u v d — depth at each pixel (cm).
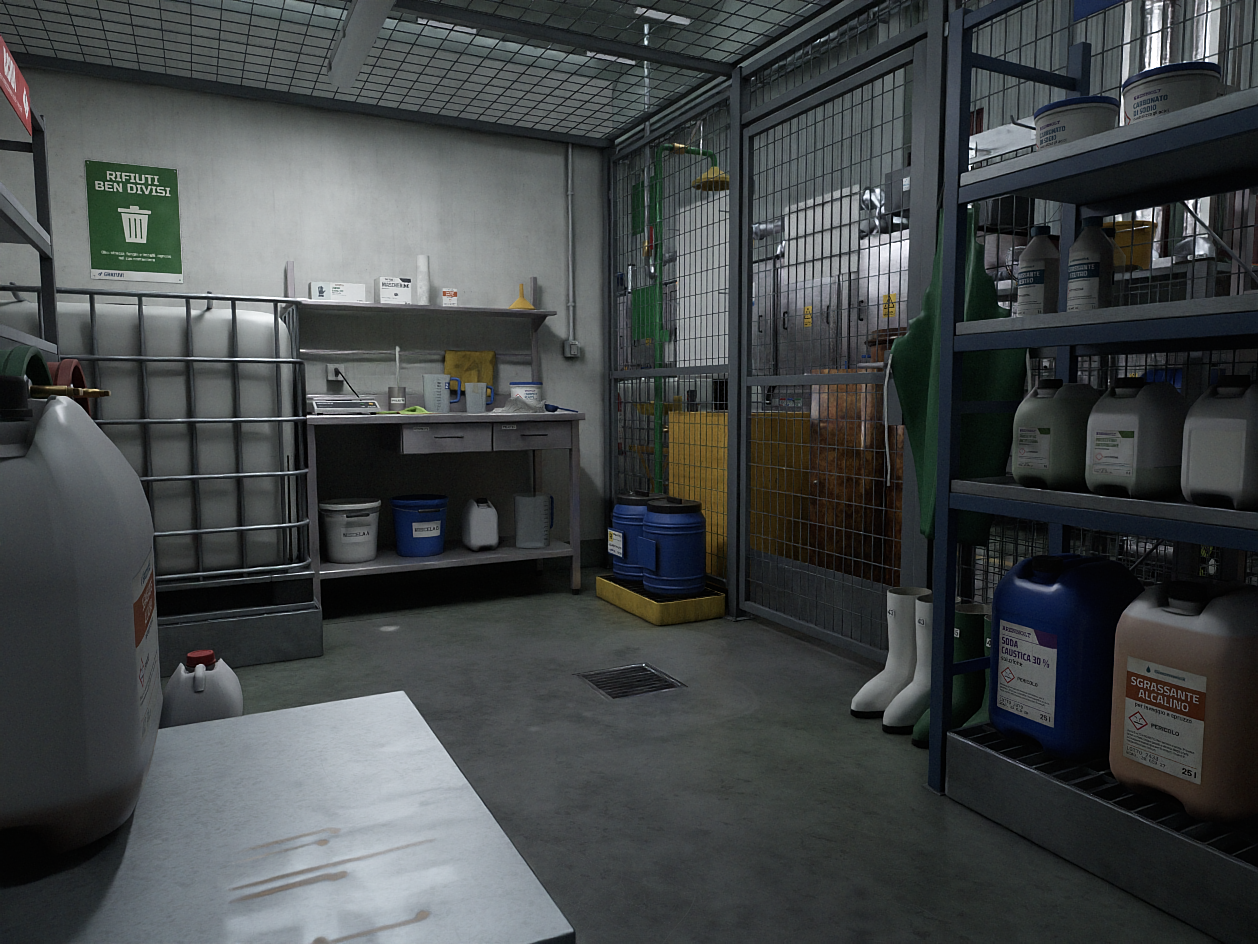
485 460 455.9
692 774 220.3
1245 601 162.4
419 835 47.2
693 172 1644.2
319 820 48.9
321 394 415.6
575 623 367.4
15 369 101.9
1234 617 158.9
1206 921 153.9
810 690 282.8
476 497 455.2
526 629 358.2
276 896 41.5
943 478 203.9
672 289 1023.9
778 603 352.0
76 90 361.7
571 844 186.0
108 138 368.1
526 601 407.2
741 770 222.5
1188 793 162.6
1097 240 187.5
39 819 42.8
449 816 49.4
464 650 328.8
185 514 302.5
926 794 208.8
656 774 220.4
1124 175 186.2
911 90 1111.4
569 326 471.9
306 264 408.1
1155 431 173.1
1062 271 219.6
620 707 267.9
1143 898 164.2
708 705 269.4
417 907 40.6
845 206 304.5
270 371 312.7
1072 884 170.2
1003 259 686.1
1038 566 193.7
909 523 279.6
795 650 327.4
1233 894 149.6
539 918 39.7
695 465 402.4
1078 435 191.8
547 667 307.8
